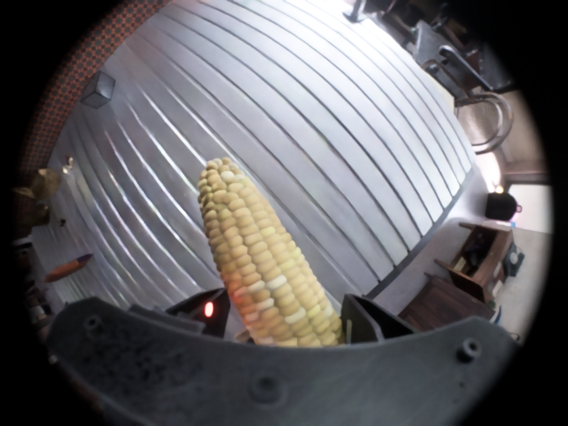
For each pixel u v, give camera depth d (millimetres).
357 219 389
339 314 421
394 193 394
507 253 675
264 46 328
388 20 964
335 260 401
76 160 350
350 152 369
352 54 332
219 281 405
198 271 400
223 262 80
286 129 361
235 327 423
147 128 362
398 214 389
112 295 412
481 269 810
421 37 628
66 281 410
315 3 299
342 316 92
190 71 333
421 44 640
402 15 889
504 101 347
